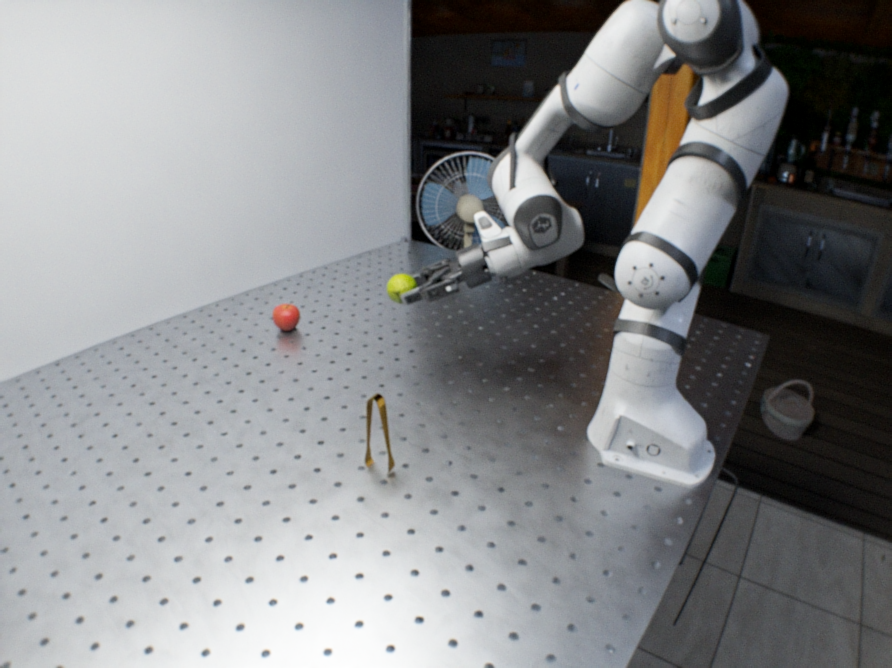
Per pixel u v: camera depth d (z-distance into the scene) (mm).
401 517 722
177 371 1065
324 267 1679
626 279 669
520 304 1434
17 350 1003
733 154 596
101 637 507
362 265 1701
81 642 496
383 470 812
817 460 2130
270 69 1314
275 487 766
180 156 1198
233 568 624
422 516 725
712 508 1897
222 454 829
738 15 515
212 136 1250
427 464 828
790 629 1382
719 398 1011
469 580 627
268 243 1496
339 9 1416
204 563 627
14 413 889
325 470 807
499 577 631
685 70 1605
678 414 794
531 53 5162
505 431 911
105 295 1148
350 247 1767
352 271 1647
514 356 1160
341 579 621
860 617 1380
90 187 1044
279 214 1496
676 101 1664
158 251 1230
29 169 921
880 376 2823
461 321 1321
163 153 1160
